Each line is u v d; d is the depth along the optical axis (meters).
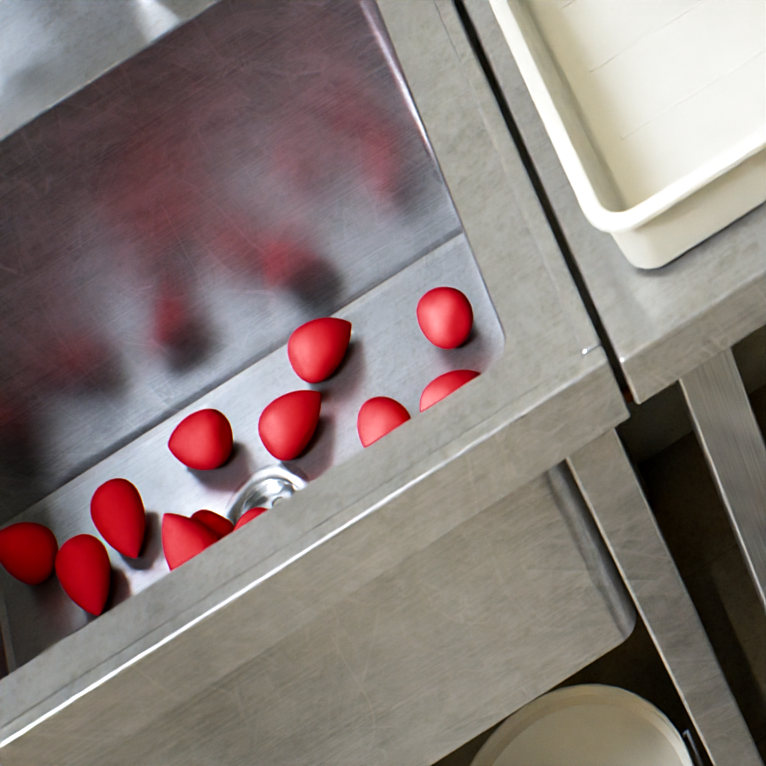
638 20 1.220
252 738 1.216
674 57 1.195
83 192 1.392
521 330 1.116
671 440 2.167
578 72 1.210
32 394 1.483
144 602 1.082
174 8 1.356
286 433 1.475
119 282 1.456
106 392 1.516
